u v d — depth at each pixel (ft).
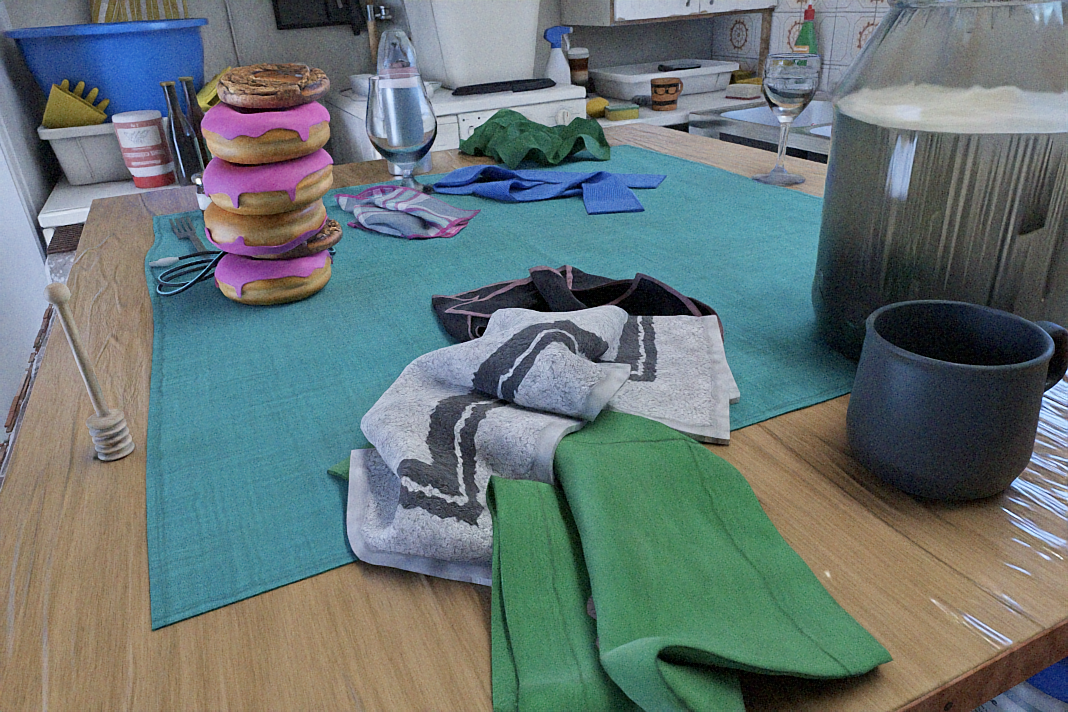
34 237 5.216
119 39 5.461
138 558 1.199
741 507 1.187
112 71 5.539
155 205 3.352
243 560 1.174
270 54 7.447
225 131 1.853
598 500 1.074
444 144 6.208
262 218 1.991
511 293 2.027
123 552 1.215
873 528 1.164
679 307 1.868
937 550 1.113
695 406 1.472
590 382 1.287
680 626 0.942
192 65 5.980
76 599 1.124
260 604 1.091
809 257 2.260
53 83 5.594
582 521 1.073
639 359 1.629
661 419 1.421
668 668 0.806
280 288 2.107
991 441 1.129
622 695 0.862
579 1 8.080
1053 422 1.400
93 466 1.450
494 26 6.654
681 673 0.812
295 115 1.901
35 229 5.225
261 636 1.036
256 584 1.123
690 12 7.907
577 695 0.858
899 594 1.040
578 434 1.288
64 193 5.584
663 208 2.833
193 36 5.940
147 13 6.881
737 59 9.135
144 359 1.881
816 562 1.104
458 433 1.263
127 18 6.779
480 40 6.662
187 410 1.621
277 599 1.099
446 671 0.965
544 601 1.023
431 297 2.141
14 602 1.126
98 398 1.427
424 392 1.455
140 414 1.626
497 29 6.679
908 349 1.343
